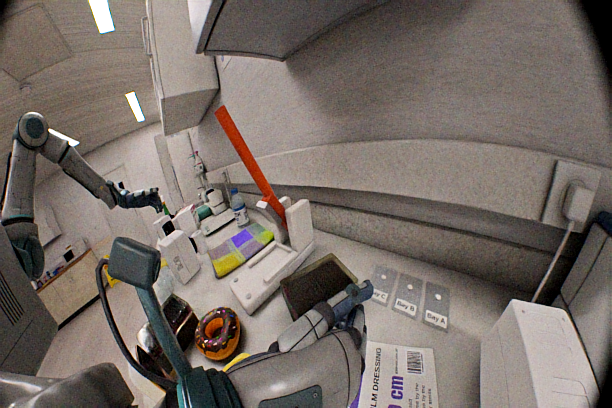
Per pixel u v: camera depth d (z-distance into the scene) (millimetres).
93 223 1890
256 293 305
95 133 1403
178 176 1577
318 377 74
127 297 1756
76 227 1568
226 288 376
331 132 370
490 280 167
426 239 266
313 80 342
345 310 117
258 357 81
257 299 301
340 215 425
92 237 1882
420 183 223
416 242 286
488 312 136
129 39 679
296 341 89
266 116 518
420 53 167
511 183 102
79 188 1567
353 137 333
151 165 2816
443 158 180
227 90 638
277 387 67
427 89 185
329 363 79
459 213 211
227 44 222
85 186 259
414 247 293
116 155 2145
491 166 123
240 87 559
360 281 304
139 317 1395
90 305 1595
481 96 121
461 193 172
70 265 1268
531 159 70
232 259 456
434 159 192
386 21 177
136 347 128
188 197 1707
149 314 54
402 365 154
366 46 225
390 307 235
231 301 337
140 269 54
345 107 317
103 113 1218
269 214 334
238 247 516
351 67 266
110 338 1069
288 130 471
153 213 3002
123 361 869
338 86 306
